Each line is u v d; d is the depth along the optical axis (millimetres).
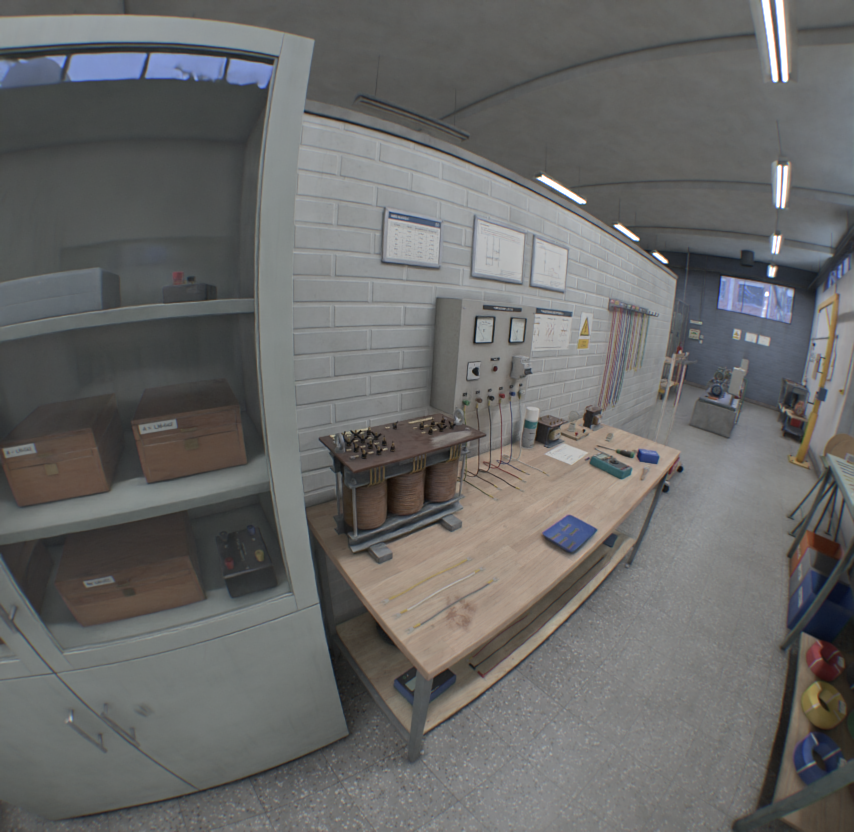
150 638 429
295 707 698
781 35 470
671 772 643
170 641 455
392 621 682
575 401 2022
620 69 1643
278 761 729
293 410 510
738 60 979
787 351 5729
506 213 1251
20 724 227
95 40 158
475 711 1079
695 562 1834
